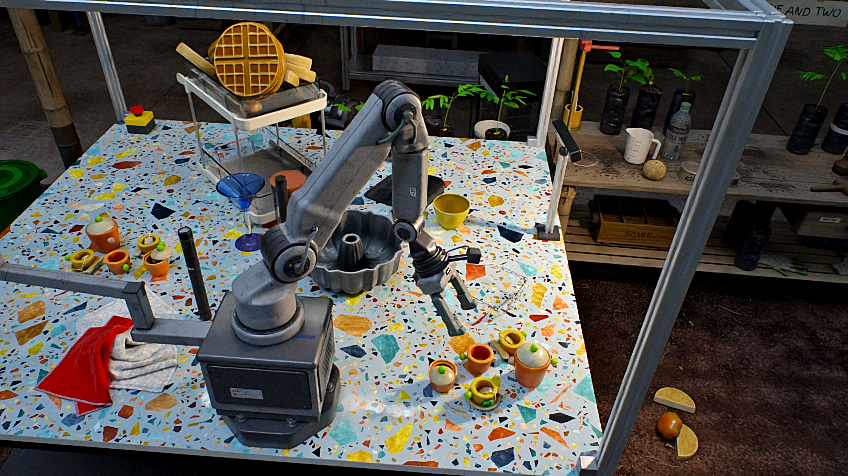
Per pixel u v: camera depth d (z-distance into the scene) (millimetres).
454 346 1328
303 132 2093
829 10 2228
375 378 1249
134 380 1214
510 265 1558
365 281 1402
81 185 1779
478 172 1923
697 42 614
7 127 3618
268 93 1473
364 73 4120
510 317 1407
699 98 4346
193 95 4069
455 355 1308
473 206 1768
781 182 2226
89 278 1009
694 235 764
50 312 1364
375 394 1217
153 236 1539
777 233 2695
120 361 1211
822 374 2308
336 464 1107
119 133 2039
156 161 1903
